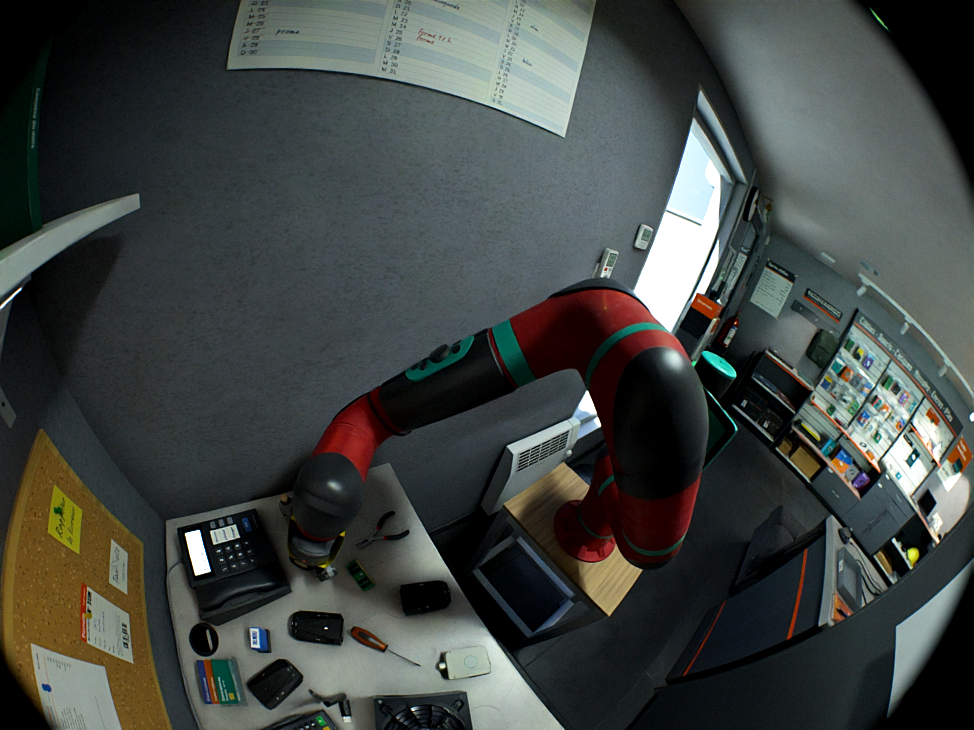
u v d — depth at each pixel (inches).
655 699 27.34
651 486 9.60
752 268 94.56
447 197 18.58
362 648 16.43
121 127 5.40
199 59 5.92
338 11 7.74
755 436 104.87
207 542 17.06
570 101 17.48
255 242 13.82
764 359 105.58
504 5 10.51
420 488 39.87
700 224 124.02
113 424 12.61
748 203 49.83
